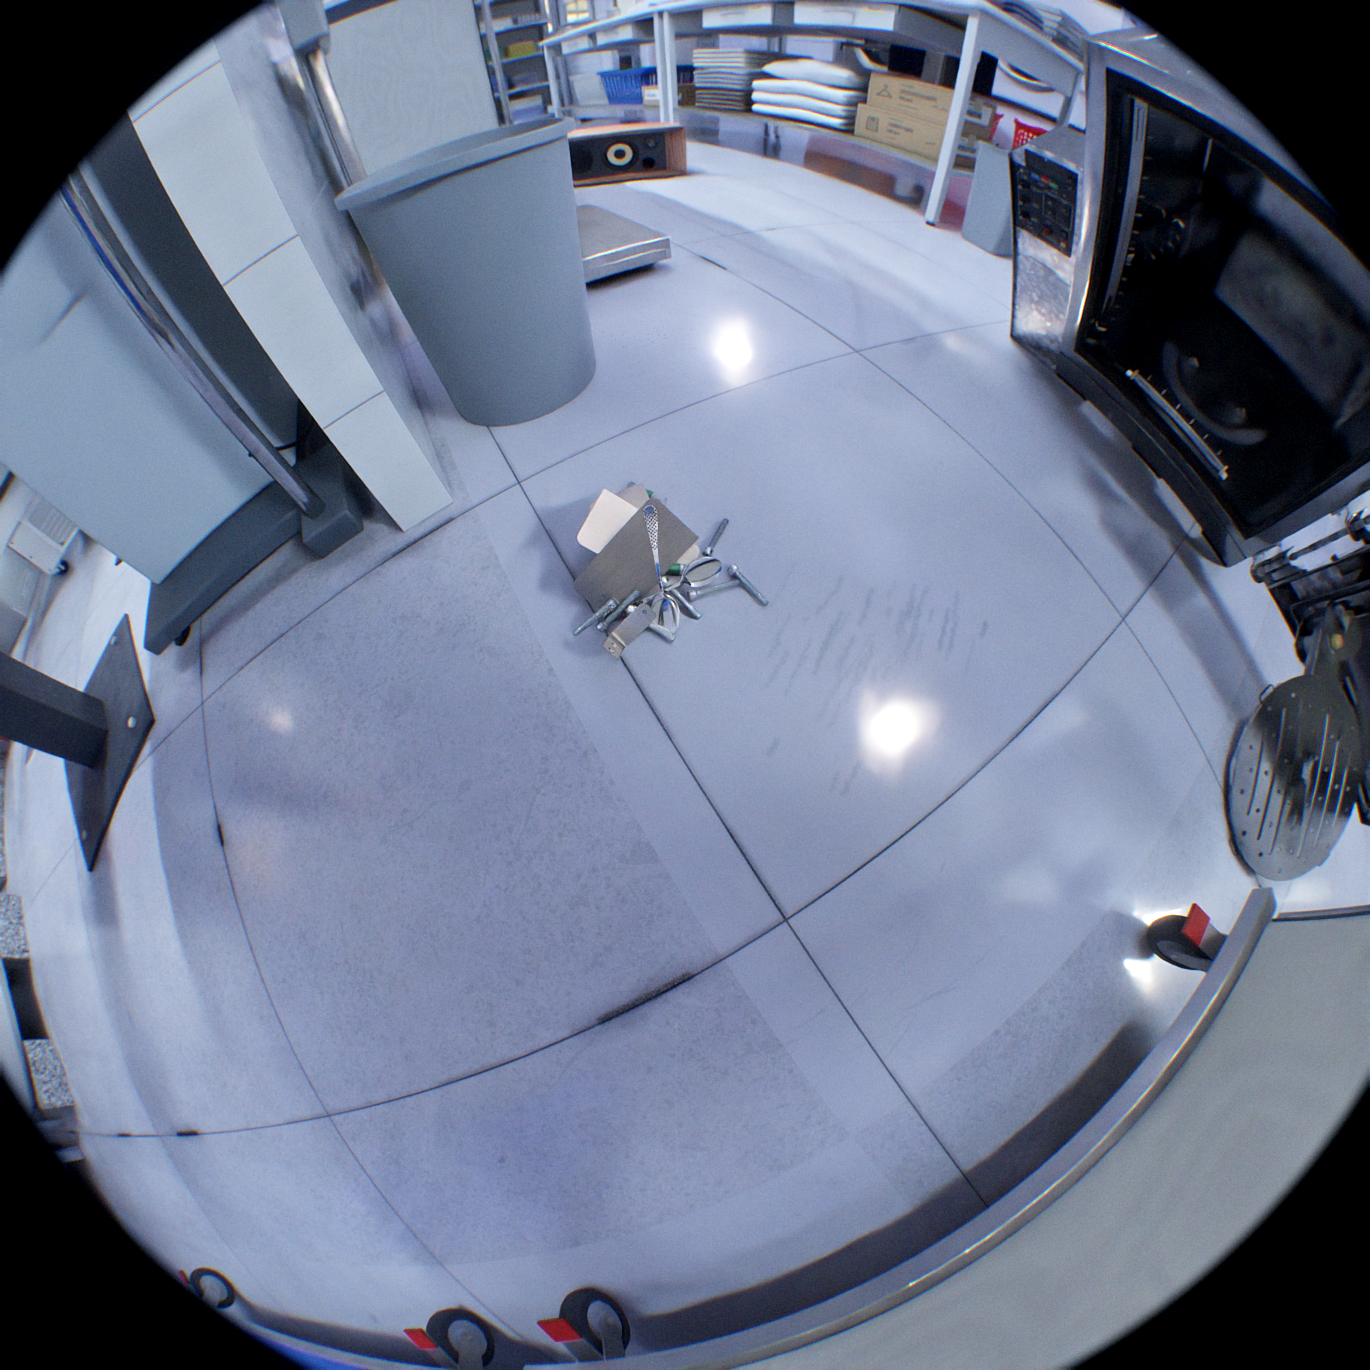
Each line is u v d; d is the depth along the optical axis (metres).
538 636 0.502
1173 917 0.304
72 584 0.647
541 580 0.527
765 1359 0.106
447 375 0.536
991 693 0.463
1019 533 0.538
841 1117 0.319
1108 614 0.493
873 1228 0.256
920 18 0.392
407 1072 0.336
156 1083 0.257
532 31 1.477
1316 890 0.297
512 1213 0.274
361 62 0.280
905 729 0.454
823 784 0.439
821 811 0.430
